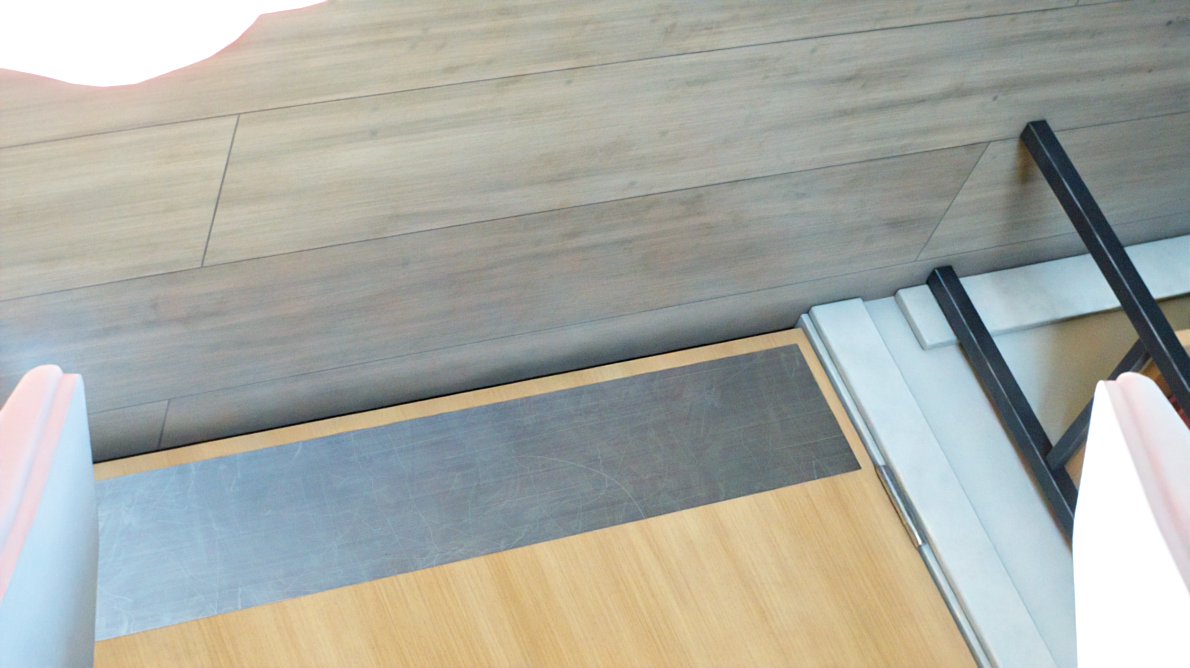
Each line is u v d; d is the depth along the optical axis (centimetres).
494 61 178.7
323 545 204.5
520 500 212.9
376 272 197.3
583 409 220.7
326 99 174.5
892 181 218.8
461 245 199.0
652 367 225.9
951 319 236.1
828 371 231.6
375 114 178.5
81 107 163.8
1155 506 11.9
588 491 215.5
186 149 172.8
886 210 223.2
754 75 194.5
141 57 33.8
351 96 175.4
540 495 213.8
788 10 188.3
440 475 212.1
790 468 223.3
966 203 228.3
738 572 215.0
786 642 212.0
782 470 222.9
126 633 194.3
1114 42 213.0
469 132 185.4
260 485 206.3
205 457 206.5
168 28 33.5
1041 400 236.6
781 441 224.9
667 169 201.6
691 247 214.6
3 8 32.1
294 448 209.4
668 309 222.8
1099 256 213.2
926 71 204.5
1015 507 227.7
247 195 180.8
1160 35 215.2
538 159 192.5
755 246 219.1
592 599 209.0
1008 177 227.2
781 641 211.9
